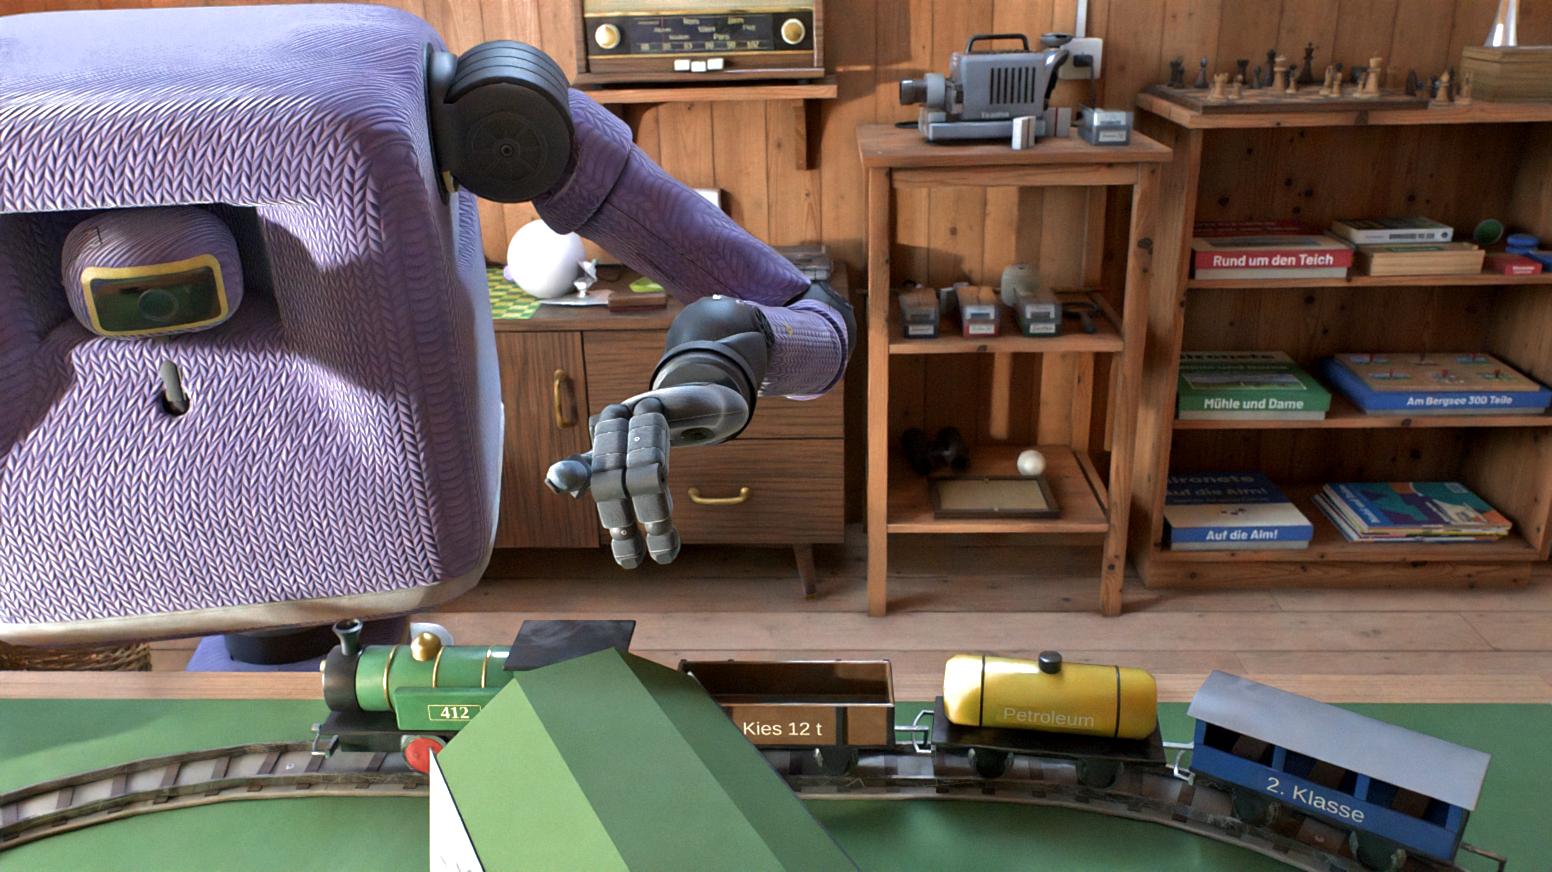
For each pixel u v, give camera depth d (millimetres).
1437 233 2272
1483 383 2272
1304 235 2265
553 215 947
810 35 2165
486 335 1078
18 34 894
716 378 706
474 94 880
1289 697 675
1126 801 711
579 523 2327
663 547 617
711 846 471
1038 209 2487
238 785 749
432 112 883
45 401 866
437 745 734
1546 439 2311
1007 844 688
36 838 714
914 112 2429
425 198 832
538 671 593
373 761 769
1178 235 2164
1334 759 631
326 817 726
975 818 710
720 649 2267
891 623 2340
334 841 706
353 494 910
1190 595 2413
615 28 2162
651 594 2477
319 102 789
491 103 882
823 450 2249
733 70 2180
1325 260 2157
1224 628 2290
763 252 1015
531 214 2540
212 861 692
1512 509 2428
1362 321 2530
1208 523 2371
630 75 2189
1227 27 2343
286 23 932
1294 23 2335
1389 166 2413
